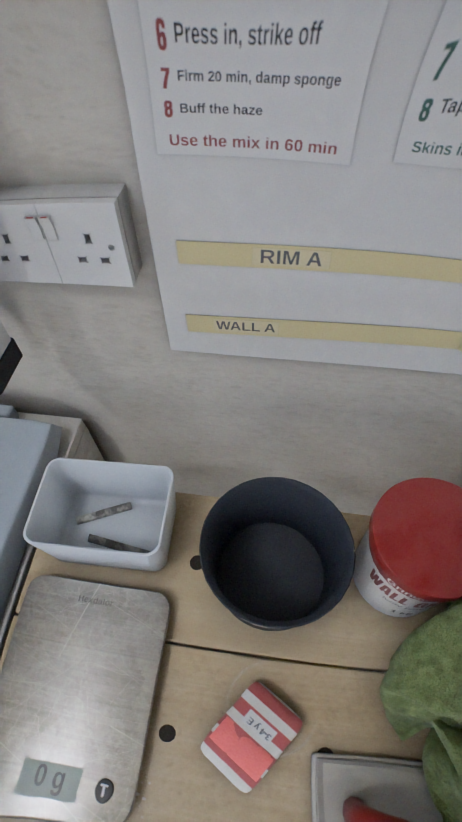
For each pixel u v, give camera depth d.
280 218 0.364
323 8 0.248
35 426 0.607
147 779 0.403
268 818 0.384
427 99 0.272
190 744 0.420
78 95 0.309
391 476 0.715
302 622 0.389
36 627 0.470
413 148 0.296
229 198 0.355
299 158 0.318
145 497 0.561
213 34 0.261
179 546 0.534
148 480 0.524
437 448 0.630
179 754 0.415
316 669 0.455
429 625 0.360
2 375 0.456
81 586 0.494
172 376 0.580
